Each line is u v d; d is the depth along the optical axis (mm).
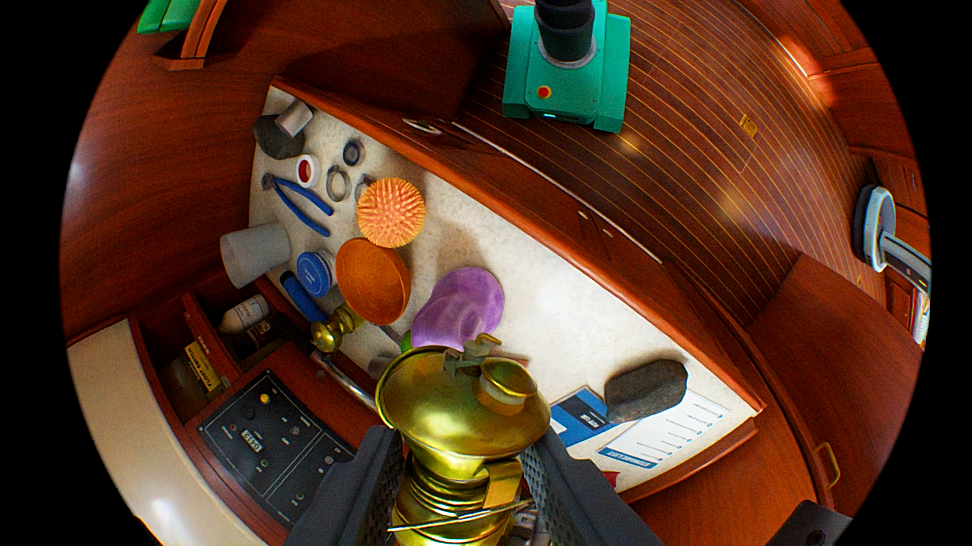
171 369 258
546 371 343
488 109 1023
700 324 479
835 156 460
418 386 66
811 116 475
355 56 438
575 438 371
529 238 284
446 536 57
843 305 394
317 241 384
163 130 134
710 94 708
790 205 713
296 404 335
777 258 823
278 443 264
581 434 364
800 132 553
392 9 402
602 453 379
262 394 303
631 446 356
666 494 354
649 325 278
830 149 469
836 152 446
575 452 398
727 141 759
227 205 367
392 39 485
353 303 336
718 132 761
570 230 420
